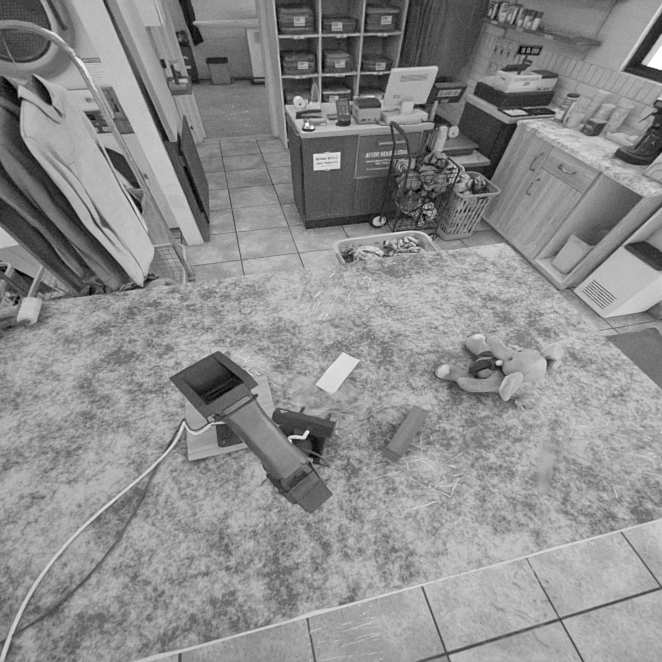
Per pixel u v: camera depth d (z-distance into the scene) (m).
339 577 0.654
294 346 1.021
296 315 1.105
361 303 1.143
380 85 3.947
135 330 1.060
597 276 2.195
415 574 0.658
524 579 1.330
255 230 2.903
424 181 2.248
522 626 1.240
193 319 1.091
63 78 1.888
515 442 0.830
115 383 0.934
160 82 2.029
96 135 1.172
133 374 0.954
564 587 1.315
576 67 2.362
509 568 1.353
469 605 1.278
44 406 0.888
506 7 2.583
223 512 0.726
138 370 0.962
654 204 1.777
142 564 0.666
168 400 0.901
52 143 0.873
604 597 1.296
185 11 5.181
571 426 0.858
